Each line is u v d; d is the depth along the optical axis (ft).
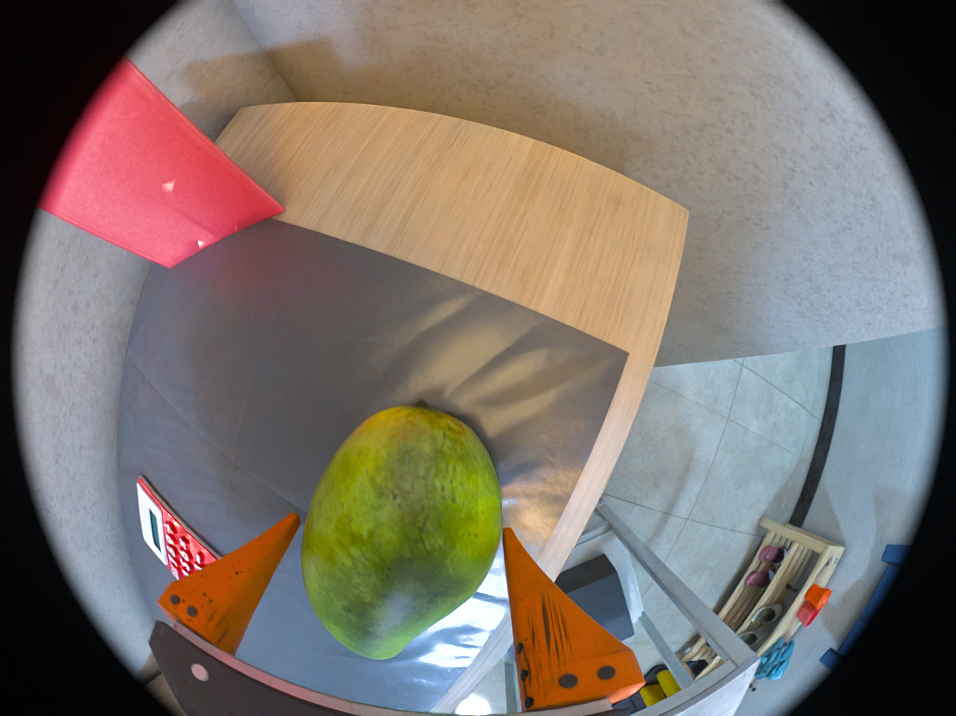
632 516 3.035
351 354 0.494
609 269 0.496
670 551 2.985
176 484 0.485
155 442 0.493
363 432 0.333
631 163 0.679
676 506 3.023
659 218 0.501
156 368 0.505
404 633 0.316
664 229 0.499
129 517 0.481
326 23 0.410
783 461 2.992
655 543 2.999
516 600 0.255
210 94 0.432
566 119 0.629
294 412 0.490
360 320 0.497
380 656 0.345
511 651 1.961
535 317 0.490
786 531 2.334
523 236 0.503
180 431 0.493
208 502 0.481
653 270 0.494
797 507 2.859
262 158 0.534
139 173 0.218
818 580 1.404
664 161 0.610
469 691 0.443
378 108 0.532
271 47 0.471
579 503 0.472
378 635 0.306
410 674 0.447
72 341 0.291
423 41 0.485
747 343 1.248
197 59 0.277
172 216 0.367
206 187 0.353
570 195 0.506
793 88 0.175
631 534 2.071
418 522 0.284
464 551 0.301
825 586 1.375
